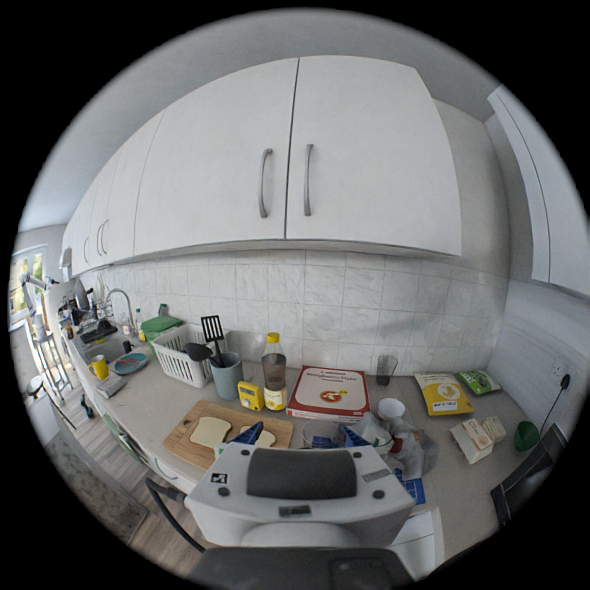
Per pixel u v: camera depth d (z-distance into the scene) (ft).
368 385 2.187
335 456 0.245
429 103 0.611
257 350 2.627
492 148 1.049
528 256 1.127
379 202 1.009
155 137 1.071
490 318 1.856
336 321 2.312
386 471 0.231
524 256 1.218
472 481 0.525
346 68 0.624
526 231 1.063
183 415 1.435
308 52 0.698
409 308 2.100
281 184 1.085
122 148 1.152
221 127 0.998
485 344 1.954
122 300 3.158
